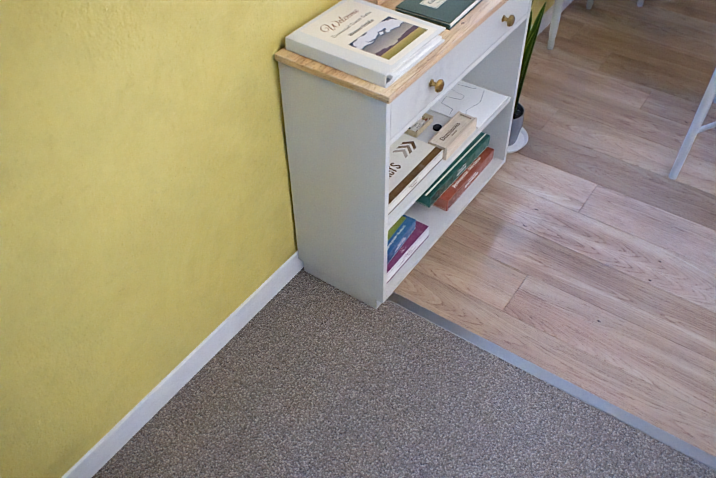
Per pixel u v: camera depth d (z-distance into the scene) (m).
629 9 3.509
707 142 2.753
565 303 2.195
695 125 2.439
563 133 2.801
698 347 2.072
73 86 1.295
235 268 1.996
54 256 1.421
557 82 3.055
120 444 1.857
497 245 2.374
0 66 1.157
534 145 2.749
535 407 1.939
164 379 1.918
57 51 1.236
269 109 1.827
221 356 2.070
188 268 1.813
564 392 1.971
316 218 2.065
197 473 1.814
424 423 1.909
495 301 2.205
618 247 2.361
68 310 1.515
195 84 1.562
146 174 1.548
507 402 1.952
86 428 1.727
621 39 3.305
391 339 2.107
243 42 1.638
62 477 1.721
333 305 2.200
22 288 1.385
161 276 1.734
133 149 1.485
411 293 2.231
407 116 1.745
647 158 2.688
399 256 2.169
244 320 2.135
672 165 2.657
